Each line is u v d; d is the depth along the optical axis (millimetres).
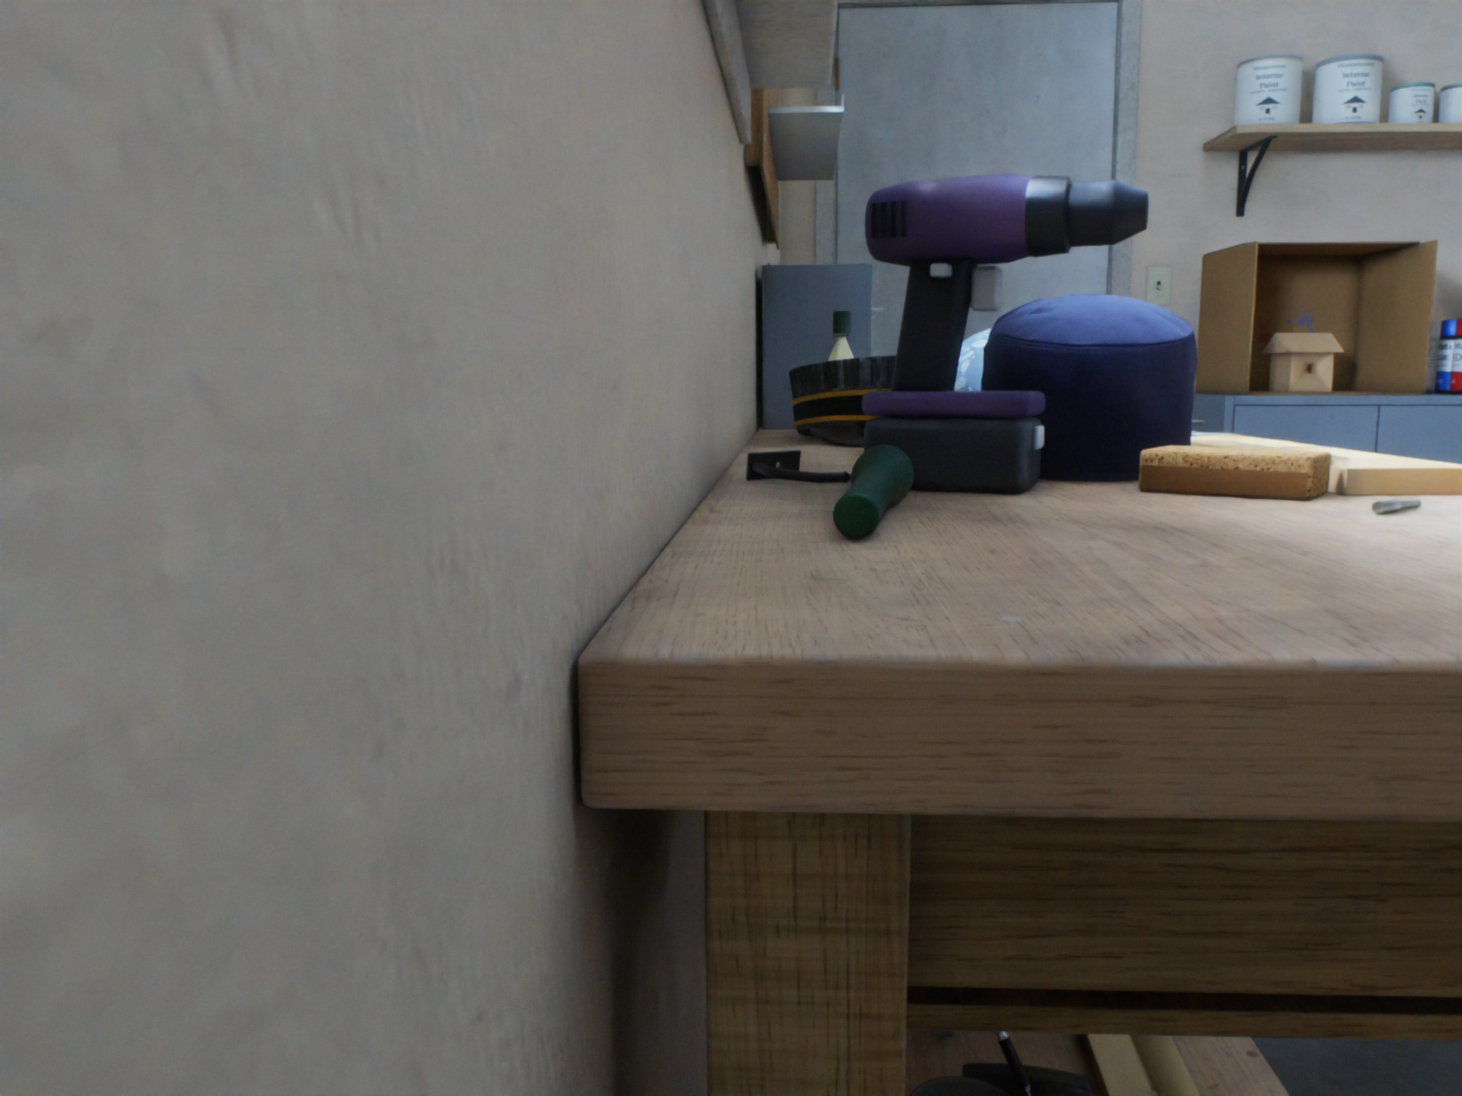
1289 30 3166
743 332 1299
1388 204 3223
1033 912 394
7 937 96
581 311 348
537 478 291
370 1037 178
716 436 897
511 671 266
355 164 171
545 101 298
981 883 394
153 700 118
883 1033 380
